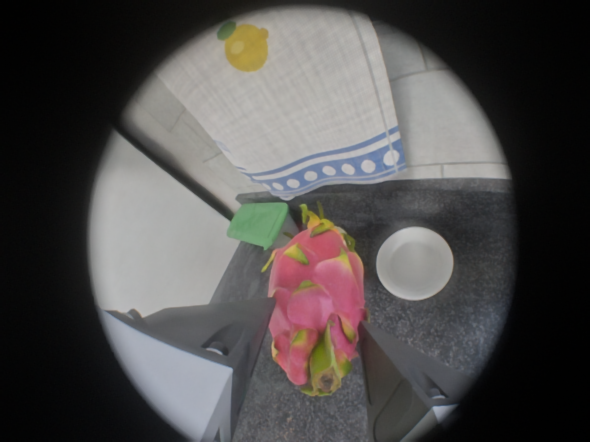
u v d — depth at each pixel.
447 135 0.167
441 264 0.233
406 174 0.233
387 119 0.113
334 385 0.077
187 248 0.582
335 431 0.216
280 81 0.114
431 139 0.179
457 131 0.158
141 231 0.483
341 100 0.112
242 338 0.055
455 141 0.167
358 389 0.228
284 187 0.196
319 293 0.100
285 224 0.481
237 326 0.062
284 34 0.087
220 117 0.148
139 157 0.456
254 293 0.427
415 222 0.277
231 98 0.133
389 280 0.261
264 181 0.200
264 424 0.270
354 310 0.105
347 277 0.113
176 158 0.530
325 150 0.152
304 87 0.112
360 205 0.304
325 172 0.175
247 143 0.161
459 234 0.242
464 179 0.193
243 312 0.074
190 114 0.313
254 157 0.172
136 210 0.468
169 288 0.551
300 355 0.087
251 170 0.193
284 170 0.176
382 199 0.268
